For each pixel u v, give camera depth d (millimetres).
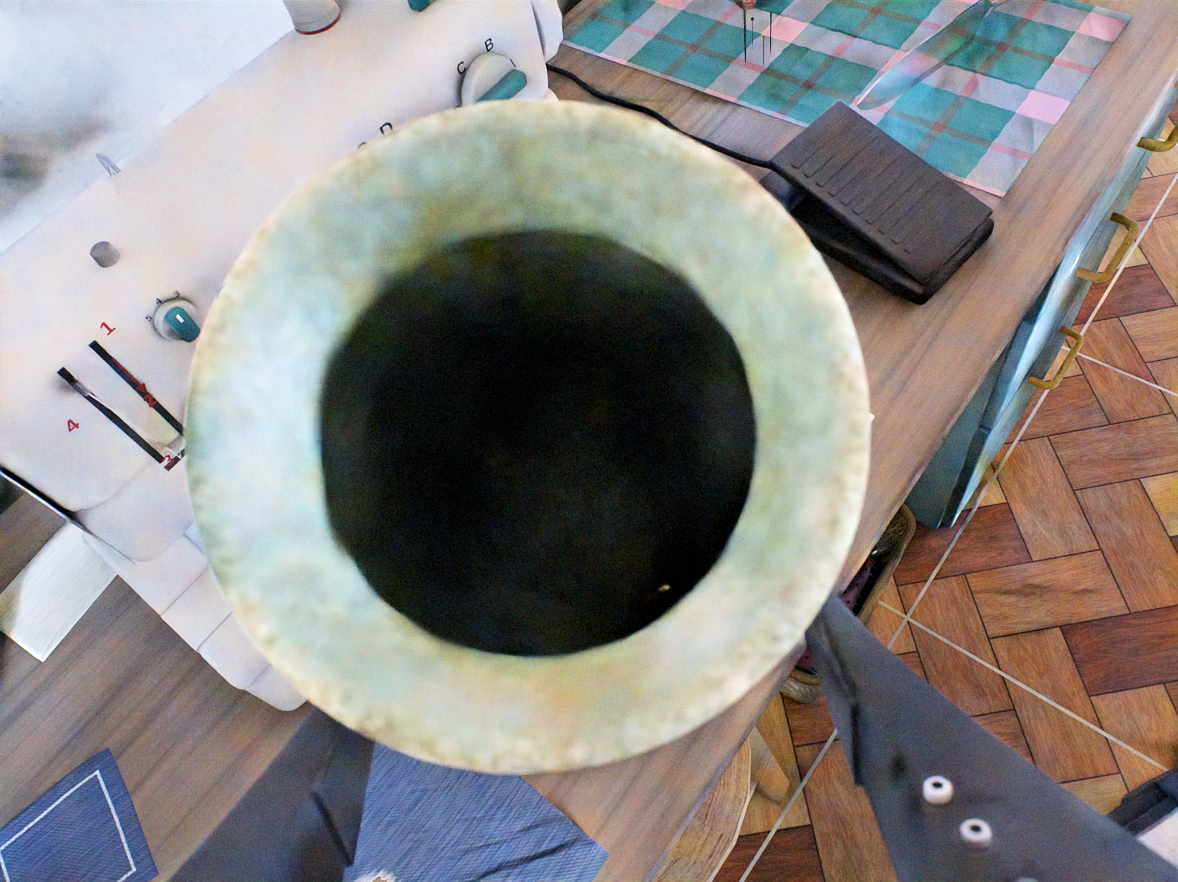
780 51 837
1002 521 1343
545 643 189
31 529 667
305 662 79
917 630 1274
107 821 536
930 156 733
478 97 459
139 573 530
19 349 358
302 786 109
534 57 492
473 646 158
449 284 129
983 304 646
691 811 495
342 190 87
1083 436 1398
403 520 162
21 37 584
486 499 203
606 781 507
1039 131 731
